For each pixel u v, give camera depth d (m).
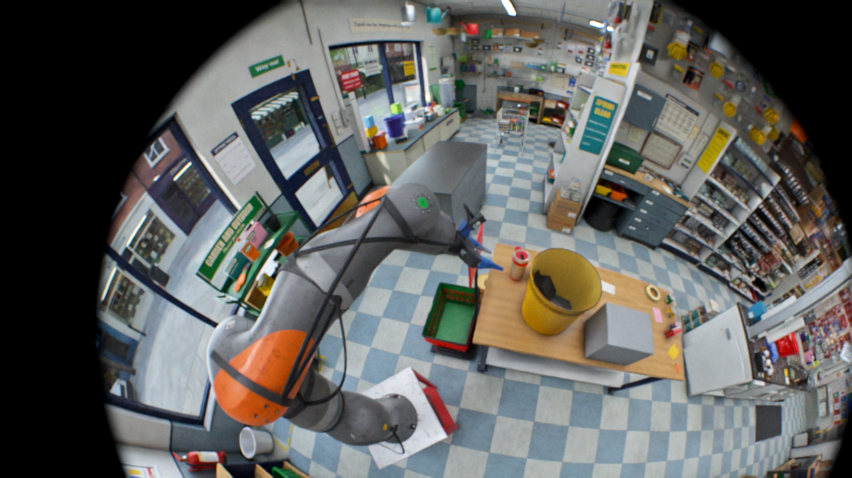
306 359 0.235
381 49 1.332
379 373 1.697
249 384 0.165
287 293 0.223
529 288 0.841
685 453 1.340
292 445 1.383
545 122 4.189
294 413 0.302
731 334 1.061
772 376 0.766
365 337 1.820
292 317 0.225
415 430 0.884
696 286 2.155
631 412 1.559
